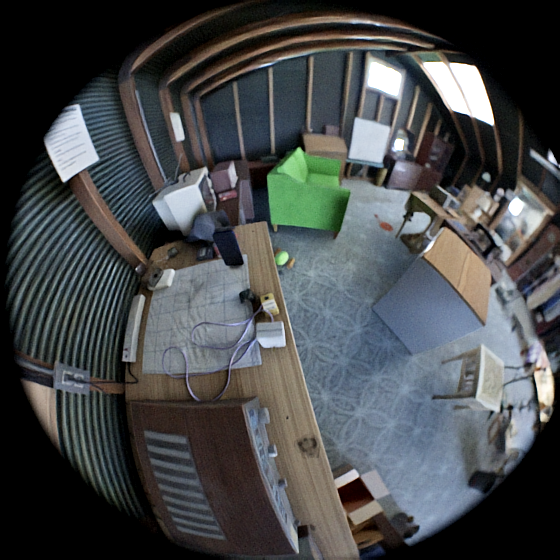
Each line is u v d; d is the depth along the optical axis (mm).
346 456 722
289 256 1773
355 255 1807
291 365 401
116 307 441
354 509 327
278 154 2619
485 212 1460
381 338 1261
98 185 292
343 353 1203
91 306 304
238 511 91
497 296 1414
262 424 284
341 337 1279
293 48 632
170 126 718
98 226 335
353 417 907
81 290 263
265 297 476
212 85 928
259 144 2352
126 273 530
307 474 225
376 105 1764
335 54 859
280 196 1542
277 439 286
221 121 1760
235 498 113
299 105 1795
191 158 1336
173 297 505
